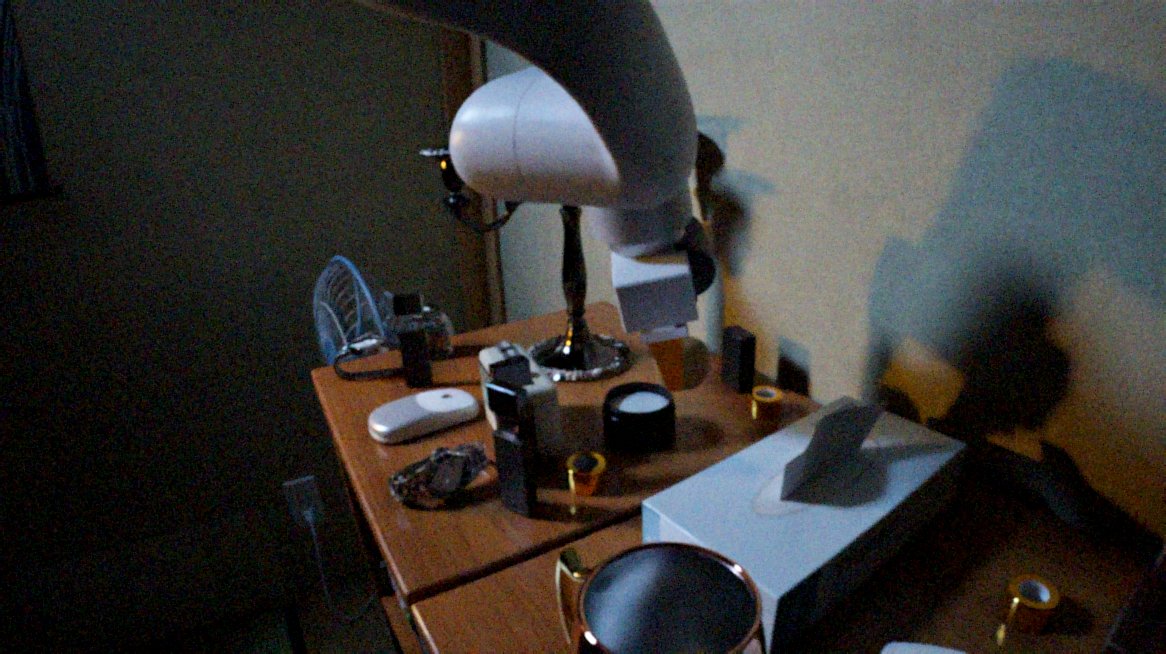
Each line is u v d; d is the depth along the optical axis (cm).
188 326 105.6
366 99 112.8
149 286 99.9
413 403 59.9
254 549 123.2
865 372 57.3
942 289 48.5
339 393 67.0
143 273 98.7
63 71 82.5
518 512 46.7
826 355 61.1
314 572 132.4
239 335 111.5
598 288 97.7
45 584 99.2
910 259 50.6
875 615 34.9
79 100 85.1
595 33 24.4
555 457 53.4
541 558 42.0
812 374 63.3
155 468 107.7
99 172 90.1
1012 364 44.1
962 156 44.3
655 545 29.6
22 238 85.4
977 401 47.4
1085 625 31.2
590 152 30.0
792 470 37.7
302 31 102.7
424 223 126.0
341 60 108.1
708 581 30.4
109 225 93.3
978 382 47.0
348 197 116.3
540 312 118.5
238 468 117.4
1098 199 36.0
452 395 62.2
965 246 45.8
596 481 48.5
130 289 98.0
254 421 117.1
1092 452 39.2
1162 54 30.5
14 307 87.0
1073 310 39.1
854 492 38.9
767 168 62.6
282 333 116.1
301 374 120.3
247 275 109.6
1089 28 33.7
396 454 55.1
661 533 38.6
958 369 48.5
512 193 35.2
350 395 66.5
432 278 130.2
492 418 58.2
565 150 30.8
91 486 101.0
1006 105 40.2
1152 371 34.8
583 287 69.9
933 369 50.7
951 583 36.5
